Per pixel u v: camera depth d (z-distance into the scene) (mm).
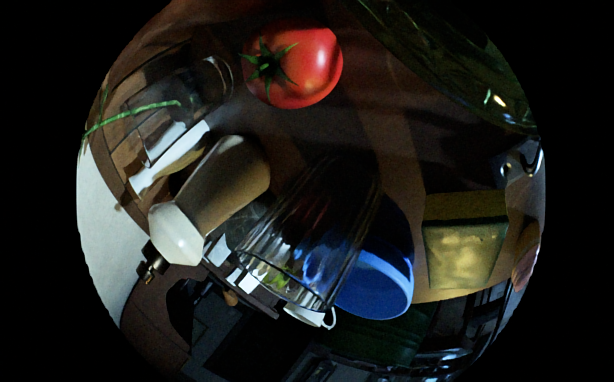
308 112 154
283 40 78
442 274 144
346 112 138
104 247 211
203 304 1975
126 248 341
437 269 143
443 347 716
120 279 344
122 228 285
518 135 67
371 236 210
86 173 99
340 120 145
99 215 171
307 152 182
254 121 188
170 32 53
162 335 465
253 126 193
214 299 2072
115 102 105
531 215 79
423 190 145
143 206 338
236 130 210
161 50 121
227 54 146
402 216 173
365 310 264
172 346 469
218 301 2086
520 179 81
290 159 199
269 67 95
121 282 357
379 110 125
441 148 117
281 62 87
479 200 105
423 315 799
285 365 2171
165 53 133
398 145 134
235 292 731
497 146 87
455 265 128
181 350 479
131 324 374
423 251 187
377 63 104
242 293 713
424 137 119
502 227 83
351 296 287
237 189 185
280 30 76
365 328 796
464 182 120
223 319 2015
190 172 362
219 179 175
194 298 1164
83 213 103
